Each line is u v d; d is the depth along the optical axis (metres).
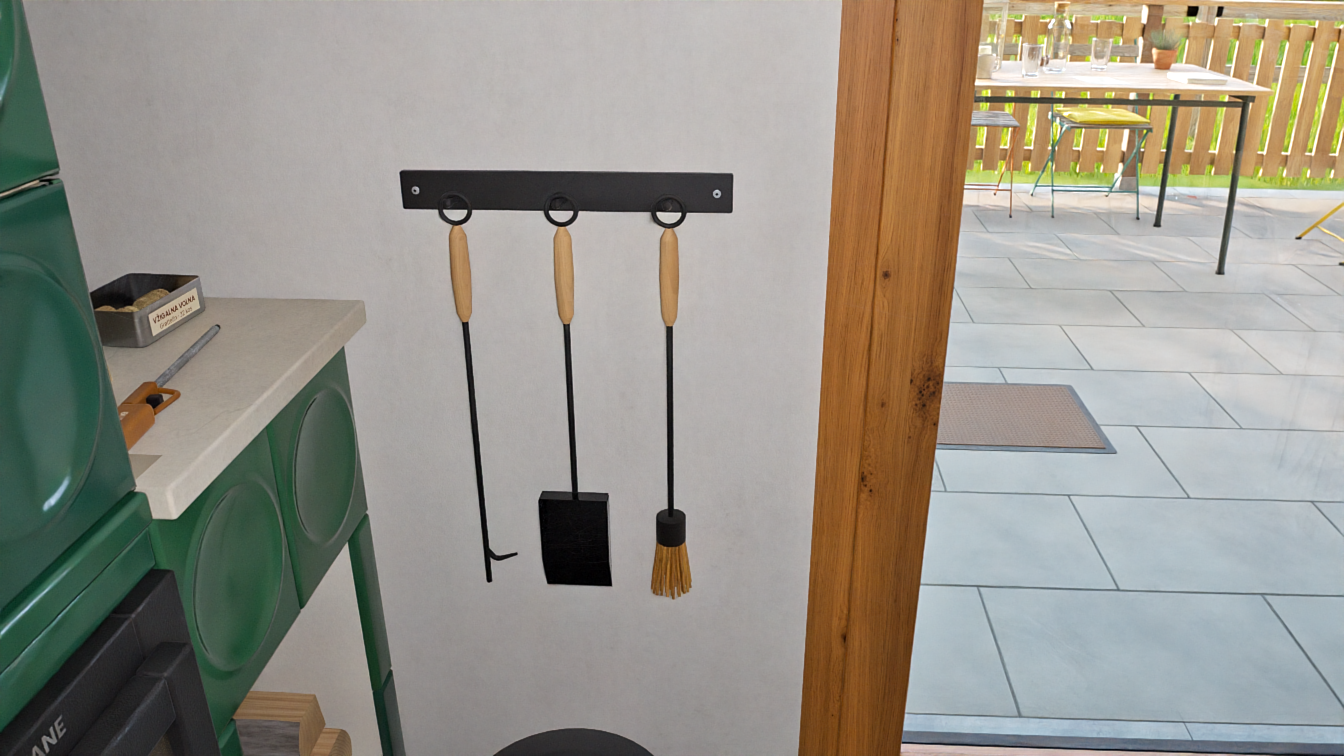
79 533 0.720
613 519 1.336
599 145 1.140
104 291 1.129
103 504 0.748
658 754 1.495
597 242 1.186
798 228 1.163
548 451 1.302
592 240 1.185
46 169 0.675
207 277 1.237
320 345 1.083
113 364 1.028
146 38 1.124
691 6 1.074
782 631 1.391
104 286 1.128
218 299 1.208
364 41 1.111
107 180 1.195
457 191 1.160
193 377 0.997
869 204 1.247
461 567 1.384
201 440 0.873
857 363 1.332
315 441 1.154
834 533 1.438
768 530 1.327
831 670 1.536
